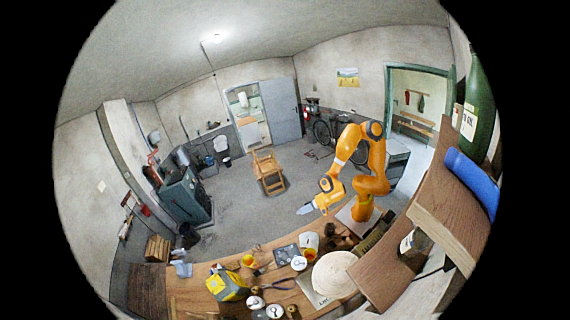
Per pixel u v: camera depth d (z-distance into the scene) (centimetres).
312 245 70.7
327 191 64.4
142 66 67.5
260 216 204.9
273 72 322.5
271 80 317.6
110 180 69.9
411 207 7.1
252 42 159.5
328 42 180.9
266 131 563.4
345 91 216.6
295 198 223.8
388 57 99.3
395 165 144.6
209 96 290.5
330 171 76.6
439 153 9.0
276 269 64.3
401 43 65.8
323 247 71.0
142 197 127.1
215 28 82.0
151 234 117.2
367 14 58.1
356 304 23.5
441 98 123.5
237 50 179.3
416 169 181.8
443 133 12.0
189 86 255.2
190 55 121.7
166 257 103.7
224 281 44.3
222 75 278.0
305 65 286.8
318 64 244.2
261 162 260.4
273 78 331.1
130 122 115.3
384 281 15.2
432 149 203.0
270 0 55.0
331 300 38.3
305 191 232.5
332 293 26.1
